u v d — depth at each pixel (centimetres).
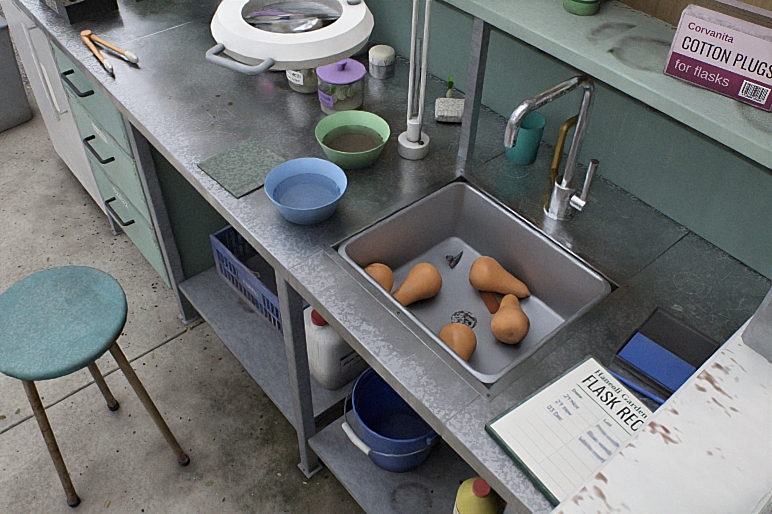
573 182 120.3
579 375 97.5
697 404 27.9
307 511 173.3
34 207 254.9
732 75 90.8
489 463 88.7
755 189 108.6
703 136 112.5
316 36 76.3
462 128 131.7
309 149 137.2
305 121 144.3
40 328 138.2
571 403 94.1
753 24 87.7
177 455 177.7
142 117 144.3
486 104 149.7
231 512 172.5
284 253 115.8
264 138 139.6
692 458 26.1
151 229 193.3
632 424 91.8
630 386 97.3
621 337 104.3
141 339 211.5
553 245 118.9
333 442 167.2
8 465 179.6
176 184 187.5
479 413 94.1
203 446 185.7
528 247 124.1
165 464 181.5
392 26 162.9
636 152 124.0
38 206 255.3
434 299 128.4
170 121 143.4
